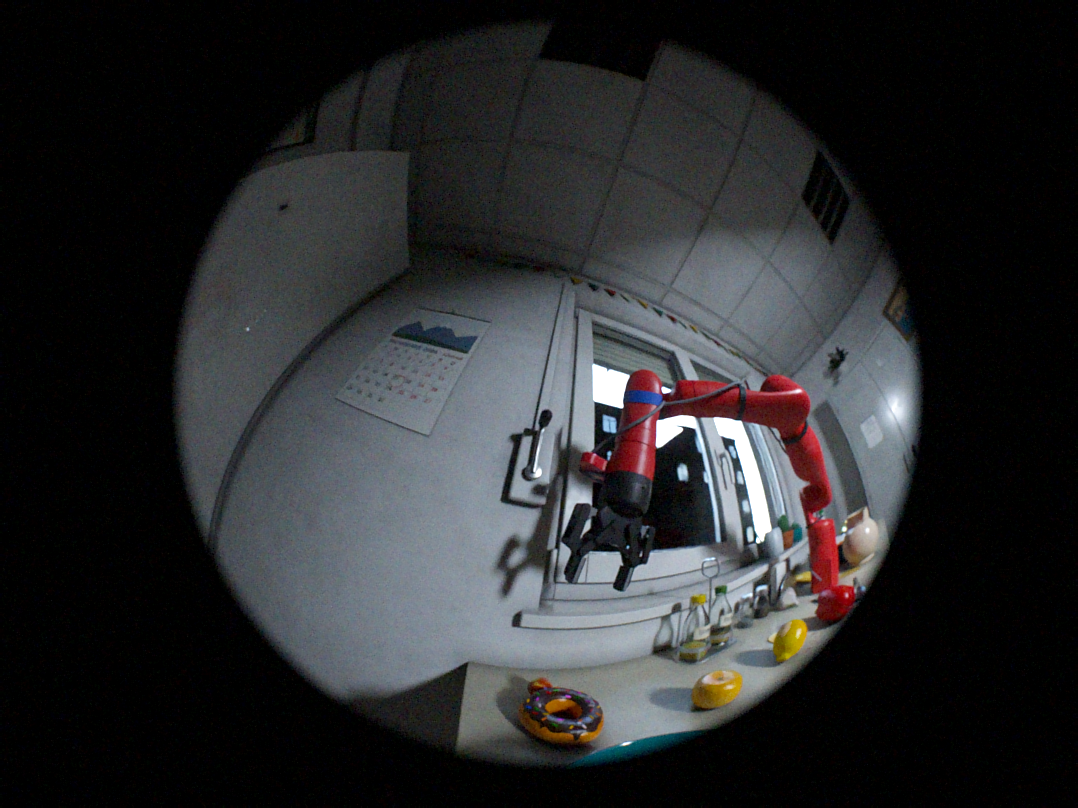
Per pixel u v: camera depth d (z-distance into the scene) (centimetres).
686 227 83.6
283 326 27.4
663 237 92.5
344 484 27.2
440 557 26.1
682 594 28.7
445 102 34.3
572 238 104.6
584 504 23.7
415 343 53.5
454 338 58.3
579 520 22.5
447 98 32.1
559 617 22.0
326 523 21.1
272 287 19.5
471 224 101.6
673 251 97.2
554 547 39.7
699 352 116.6
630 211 85.9
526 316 74.8
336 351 44.5
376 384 42.2
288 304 27.0
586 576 34.9
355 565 19.2
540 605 27.1
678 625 21.9
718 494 55.6
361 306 59.4
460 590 23.4
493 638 18.8
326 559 16.9
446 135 53.8
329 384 38.0
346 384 39.3
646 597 31.6
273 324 23.6
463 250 113.5
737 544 42.2
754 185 44.9
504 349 60.7
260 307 17.6
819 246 43.3
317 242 28.0
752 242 72.8
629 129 48.2
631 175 69.5
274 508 15.7
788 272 73.0
